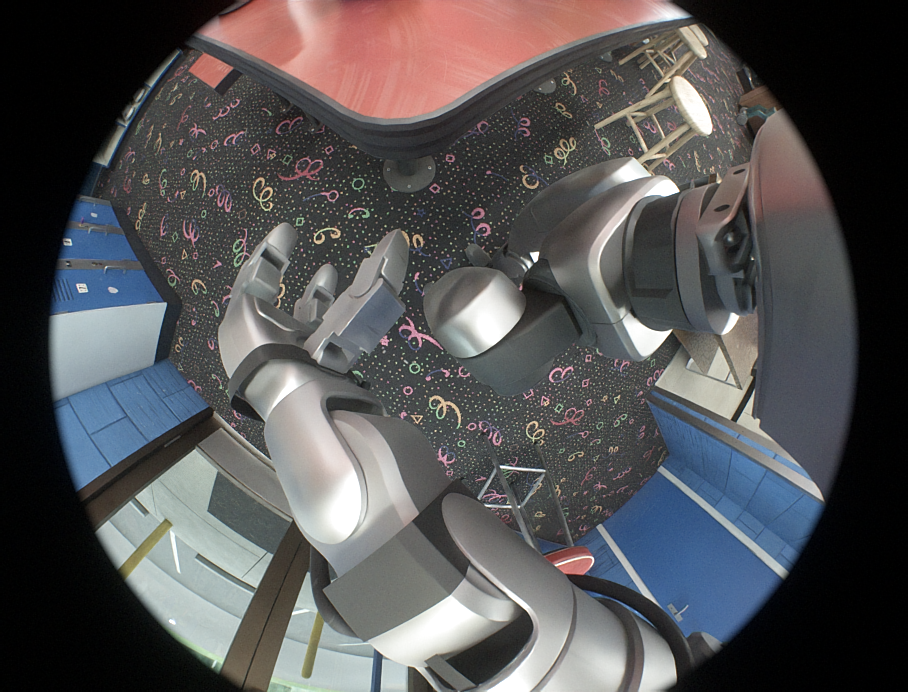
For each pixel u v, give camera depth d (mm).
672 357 1087
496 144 705
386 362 873
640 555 1004
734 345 594
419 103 88
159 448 450
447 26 69
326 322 98
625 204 95
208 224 609
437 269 811
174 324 664
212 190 569
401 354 872
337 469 53
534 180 760
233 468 726
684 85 285
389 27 65
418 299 829
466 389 942
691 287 67
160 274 588
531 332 150
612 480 1293
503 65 83
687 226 61
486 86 87
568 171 759
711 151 757
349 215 718
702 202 53
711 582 462
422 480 66
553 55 81
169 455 481
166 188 485
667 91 334
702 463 893
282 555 596
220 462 687
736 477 580
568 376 994
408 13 61
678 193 67
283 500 824
